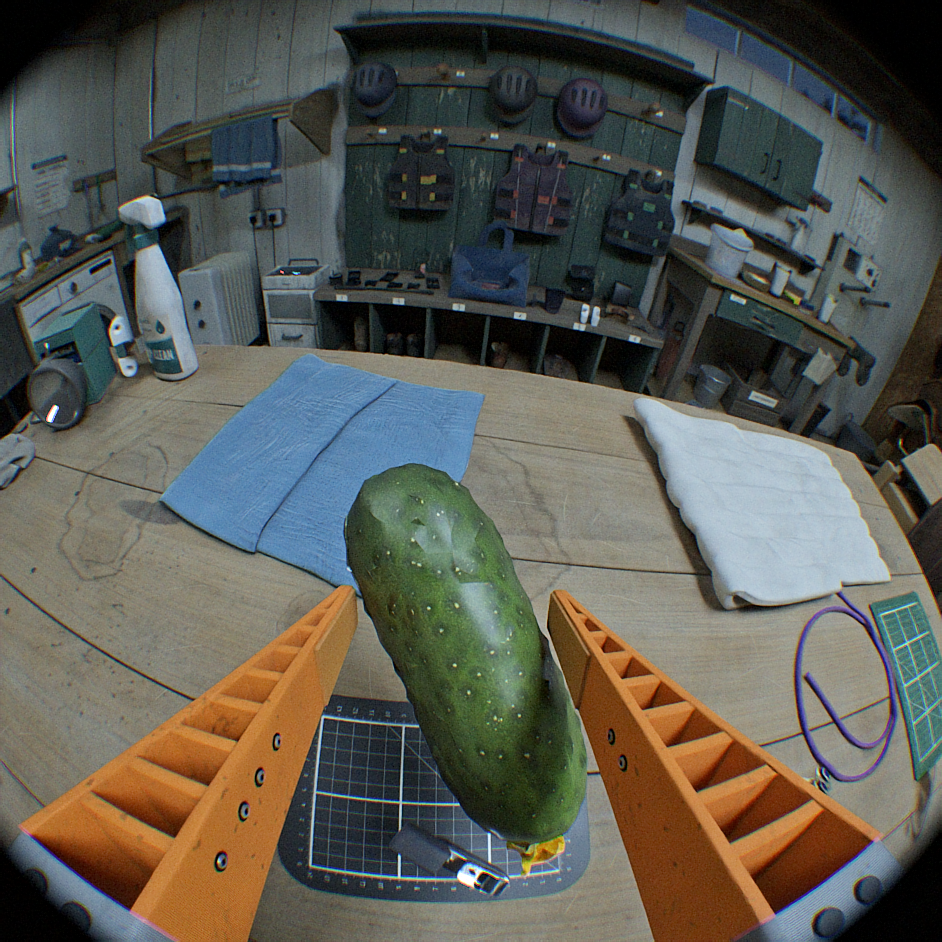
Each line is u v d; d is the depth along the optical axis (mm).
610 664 76
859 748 159
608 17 811
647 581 298
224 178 1185
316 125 1200
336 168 1488
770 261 1493
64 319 329
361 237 1735
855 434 1783
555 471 382
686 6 665
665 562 313
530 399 469
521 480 369
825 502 376
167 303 367
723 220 1424
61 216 1049
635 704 60
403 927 108
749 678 230
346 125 1327
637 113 1135
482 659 96
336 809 158
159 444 354
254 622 240
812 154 870
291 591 263
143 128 1134
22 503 257
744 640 256
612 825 160
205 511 288
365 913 112
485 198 1561
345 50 1028
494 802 85
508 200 1468
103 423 369
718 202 1367
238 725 55
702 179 1308
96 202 1266
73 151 879
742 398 1689
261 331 2160
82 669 173
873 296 1300
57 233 1000
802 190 1020
